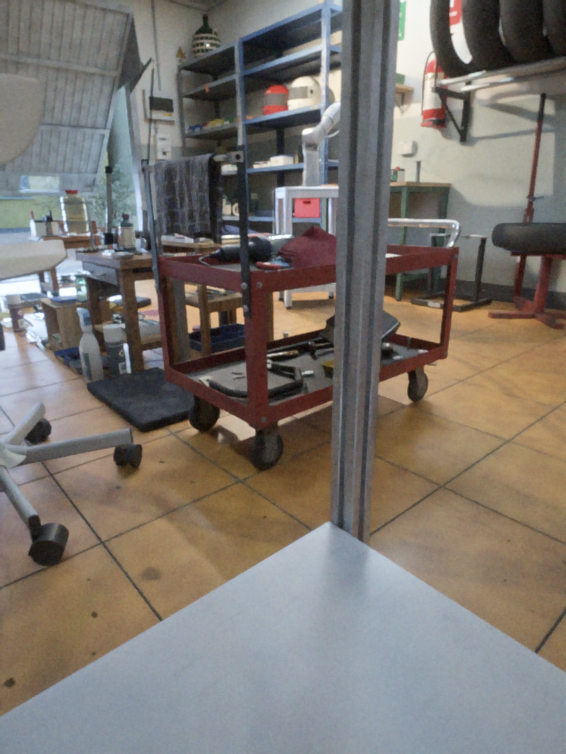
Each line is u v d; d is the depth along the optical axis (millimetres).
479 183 3079
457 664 425
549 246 2316
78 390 1707
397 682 410
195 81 4794
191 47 4443
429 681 410
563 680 408
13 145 1070
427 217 3418
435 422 1428
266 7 4092
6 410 1544
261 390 1020
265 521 991
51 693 402
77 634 730
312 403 1144
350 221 487
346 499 587
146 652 440
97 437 1127
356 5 422
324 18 3150
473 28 2340
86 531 964
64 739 367
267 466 1171
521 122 2805
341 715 383
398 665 425
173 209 1052
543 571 845
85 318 1685
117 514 1017
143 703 394
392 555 890
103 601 792
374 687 406
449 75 2674
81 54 4128
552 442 1300
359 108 440
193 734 370
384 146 458
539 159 2780
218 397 1144
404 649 440
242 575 532
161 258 1237
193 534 953
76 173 5166
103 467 1201
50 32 3867
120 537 946
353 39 430
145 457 1247
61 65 4105
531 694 397
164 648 444
